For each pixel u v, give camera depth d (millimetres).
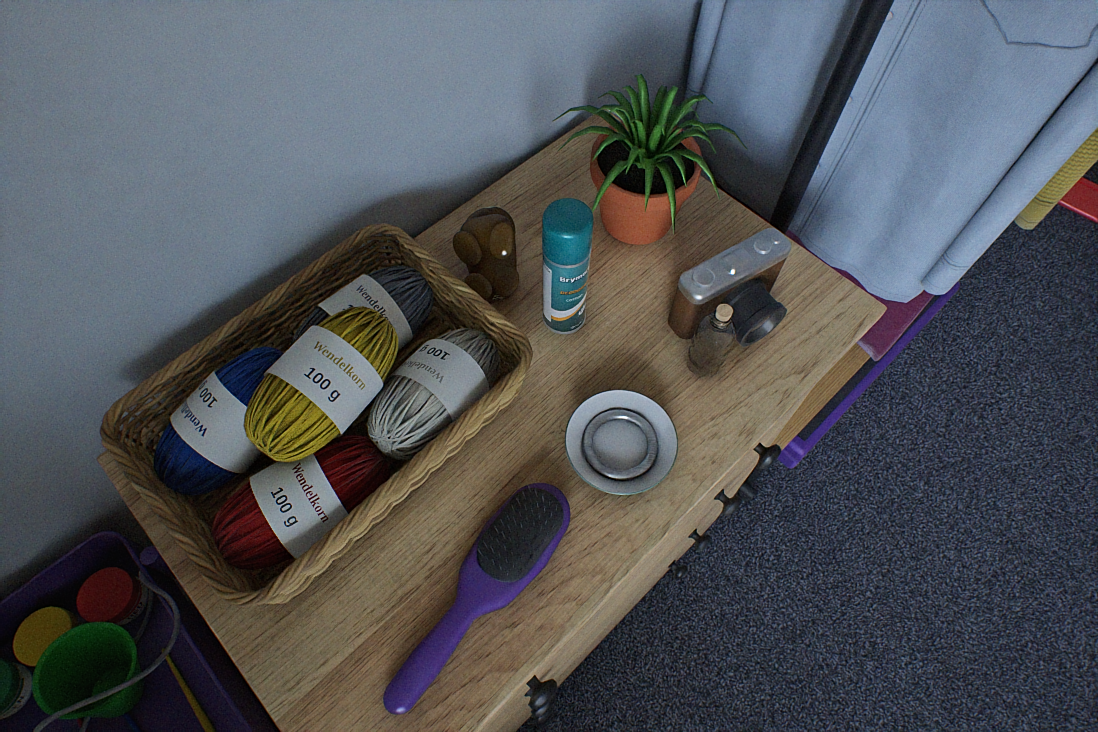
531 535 629
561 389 726
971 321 1839
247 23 533
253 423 564
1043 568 1525
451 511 662
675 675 1417
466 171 842
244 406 610
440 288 787
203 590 626
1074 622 1470
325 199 708
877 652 1440
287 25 557
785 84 898
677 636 1453
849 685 1412
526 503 645
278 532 574
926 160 820
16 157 479
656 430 688
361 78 642
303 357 577
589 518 659
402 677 576
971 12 690
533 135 892
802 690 1406
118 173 537
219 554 600
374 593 626
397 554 642
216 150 584
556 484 676
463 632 597
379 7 606
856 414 1707
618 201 739
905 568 1524
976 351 1789
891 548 1544
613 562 640
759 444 812
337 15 582
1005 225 794
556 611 619
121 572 755
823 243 1016
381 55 641
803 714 1384
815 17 812
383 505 617
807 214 1021
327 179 693
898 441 1671
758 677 1416
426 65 688
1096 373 1761
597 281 793
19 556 730
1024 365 1771
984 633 1459
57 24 445
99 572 755
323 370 574
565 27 799
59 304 574
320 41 587
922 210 855
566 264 650
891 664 1432
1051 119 693
